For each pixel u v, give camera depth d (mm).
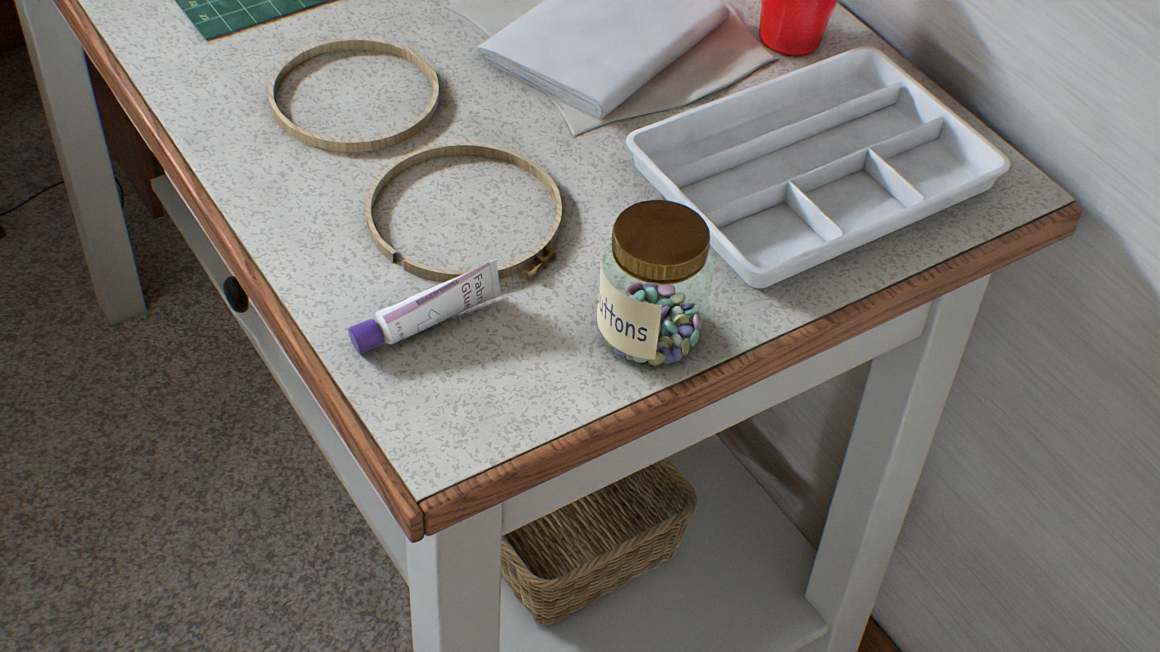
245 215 1263
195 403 2276
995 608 1706
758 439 2042
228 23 1434
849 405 1810
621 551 1728
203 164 1303
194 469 2193
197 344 2355
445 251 1245
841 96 1402
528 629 1787
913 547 1807
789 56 1445
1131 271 1326
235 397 2287
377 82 1389
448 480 1088
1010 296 1479
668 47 1404
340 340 1173
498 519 1208
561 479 1240
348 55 1414
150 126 1334
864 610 1813
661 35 1415
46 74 2007
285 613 2038
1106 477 1458
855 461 1615
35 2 1928
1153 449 1387
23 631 2001
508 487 1106
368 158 1318
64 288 2422
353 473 1929
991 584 1695
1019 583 1648
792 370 1332
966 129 1337
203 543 2108
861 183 1321
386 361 1161
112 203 2211
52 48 1986
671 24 1427
